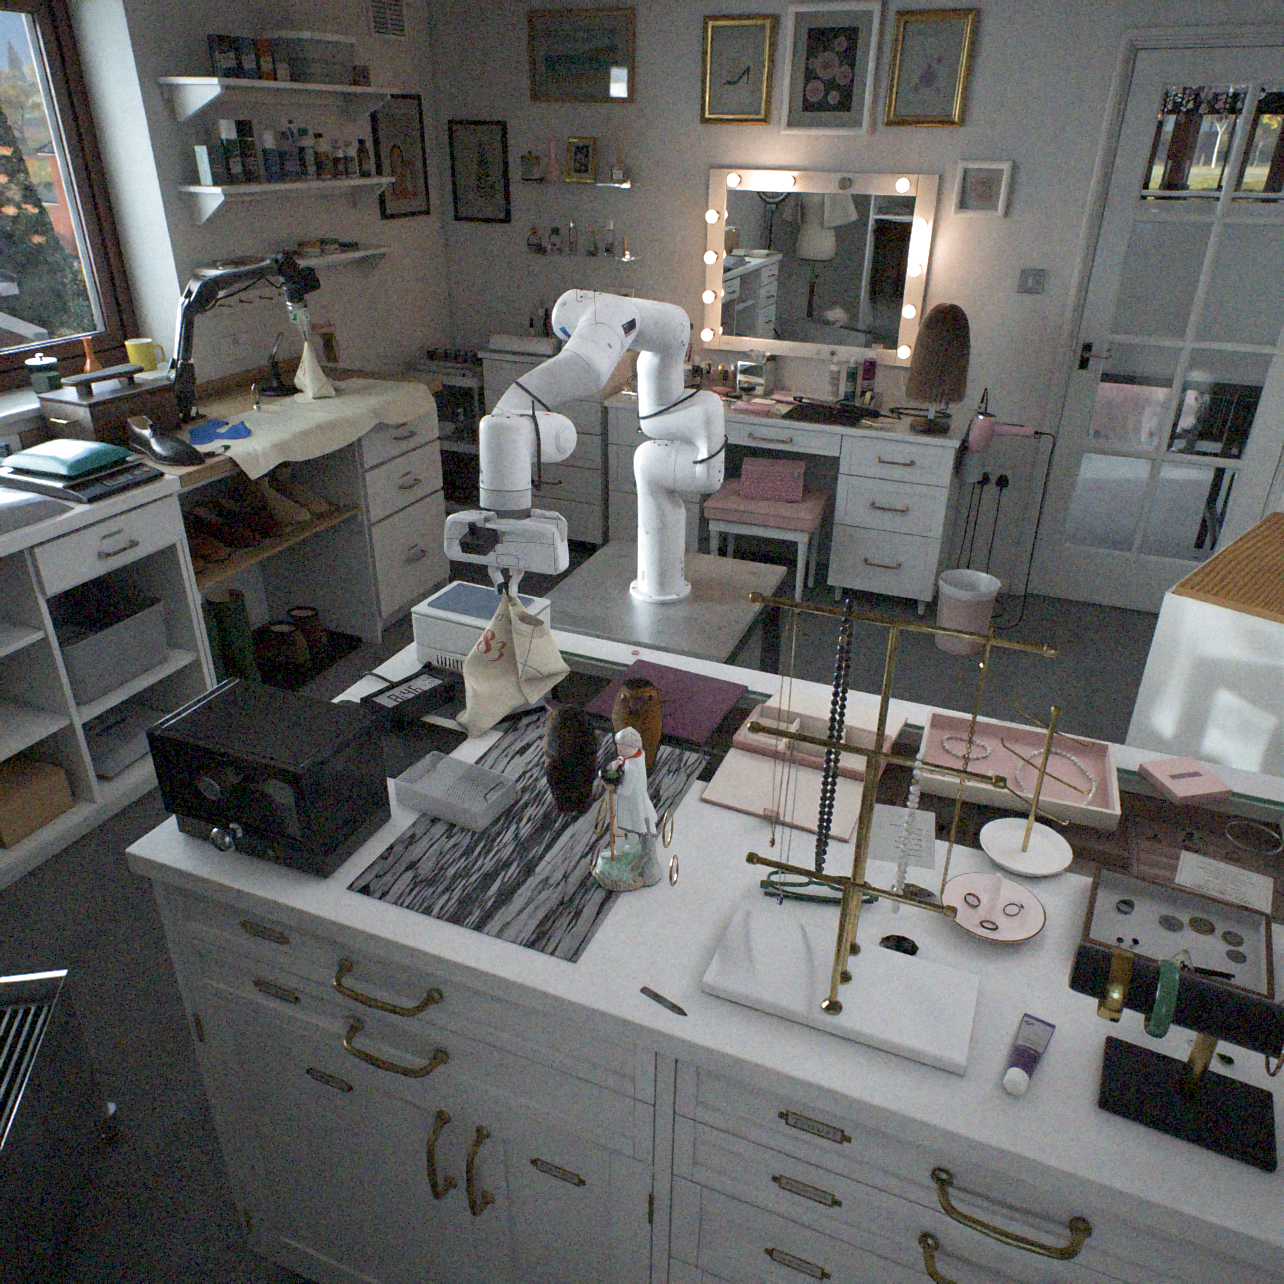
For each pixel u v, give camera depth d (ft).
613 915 4.003
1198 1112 3.195
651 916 4.001
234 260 11.159
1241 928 3.966
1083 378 12.755
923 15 11.756
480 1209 4.368
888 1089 3.302
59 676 8.440
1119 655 12.588
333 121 12.705
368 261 13.550
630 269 14.401
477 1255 4.705
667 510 6.454
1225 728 8.176
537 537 4.902
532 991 3.680
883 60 12.152
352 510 11.684
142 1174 6.280
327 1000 4.337
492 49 13.867
